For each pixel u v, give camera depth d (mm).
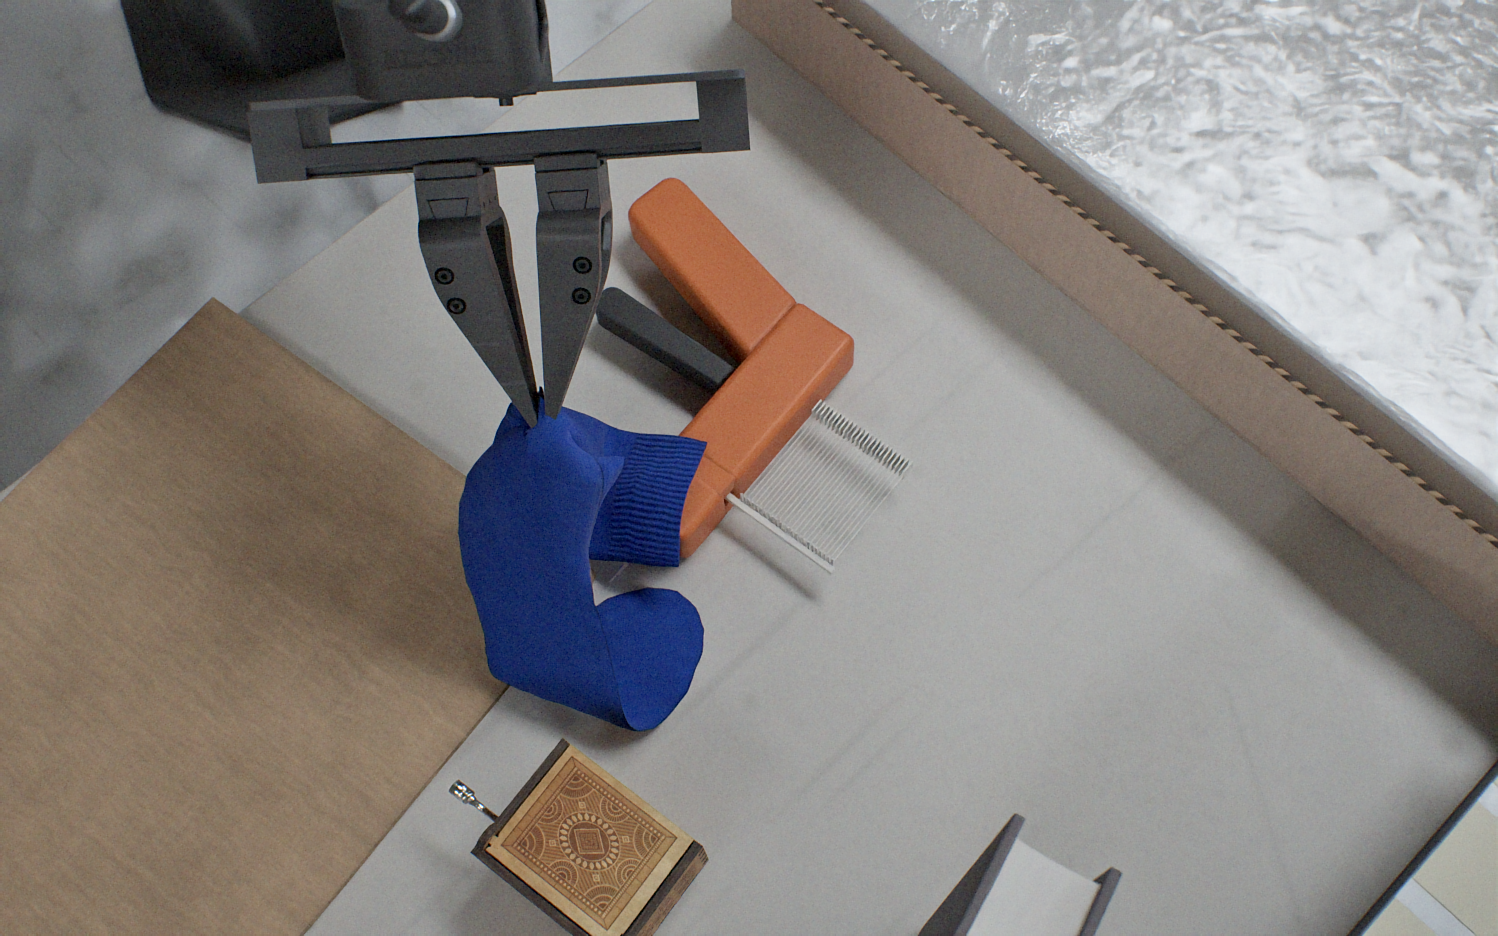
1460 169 636
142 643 584
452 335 643
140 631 586
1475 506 589
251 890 547
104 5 954
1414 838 554
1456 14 668
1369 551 598
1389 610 588
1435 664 579
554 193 455
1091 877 550
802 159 676
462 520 547
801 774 566
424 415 628
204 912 544
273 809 560
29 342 858
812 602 593
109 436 620
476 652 583
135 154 908
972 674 580
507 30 356
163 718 574
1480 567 551
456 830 560
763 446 593
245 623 587
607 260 493
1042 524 605
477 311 463
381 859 557
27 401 843
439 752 567
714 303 621
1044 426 622
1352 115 647
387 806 559
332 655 582
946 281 650
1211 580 594
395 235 663
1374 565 595
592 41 936
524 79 365
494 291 460
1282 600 590
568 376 478
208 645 583
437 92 364
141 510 606
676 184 646
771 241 659
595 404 629
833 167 674
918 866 552
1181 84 655
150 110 921
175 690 577
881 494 595
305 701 575
